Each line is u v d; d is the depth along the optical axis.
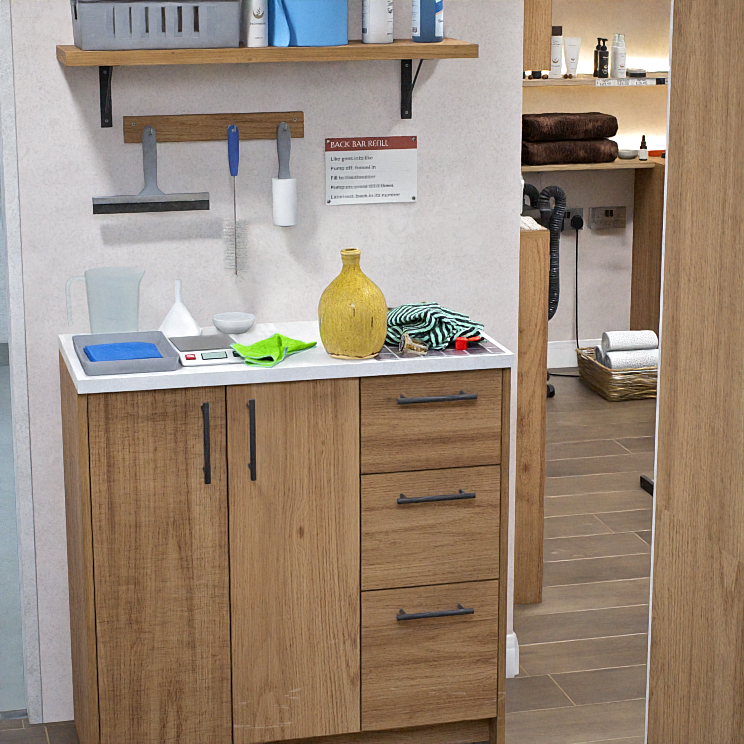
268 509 3.926
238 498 3.905
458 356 3.938
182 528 3.890
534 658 4.706
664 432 2.607
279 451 3.903
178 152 4.113
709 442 2.474
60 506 4.230
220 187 4.153
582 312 7.634
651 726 2.717
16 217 4.059
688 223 2.490
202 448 3.861
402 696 4.101
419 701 4.113
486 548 4.069
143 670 3.940
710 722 2.528
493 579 4.096
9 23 3.963
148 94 4.069
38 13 3.974
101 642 3.904
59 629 4.296
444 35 4.199
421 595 4.057
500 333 4.394
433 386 3.954
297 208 4.207
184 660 3.958
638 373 7.105
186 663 3.960
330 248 4.247
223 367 3.846
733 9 2.329
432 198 4.278
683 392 2.540
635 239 7.583
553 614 4.996
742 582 2.410
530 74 7.332
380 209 4.254
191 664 3.963
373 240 4.267
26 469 4.191
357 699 4.076
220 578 3.935
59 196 4.072
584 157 7.261
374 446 3.952
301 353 3.965
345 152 4.201
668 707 2.656
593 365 7.369
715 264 2.423
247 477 3.899
